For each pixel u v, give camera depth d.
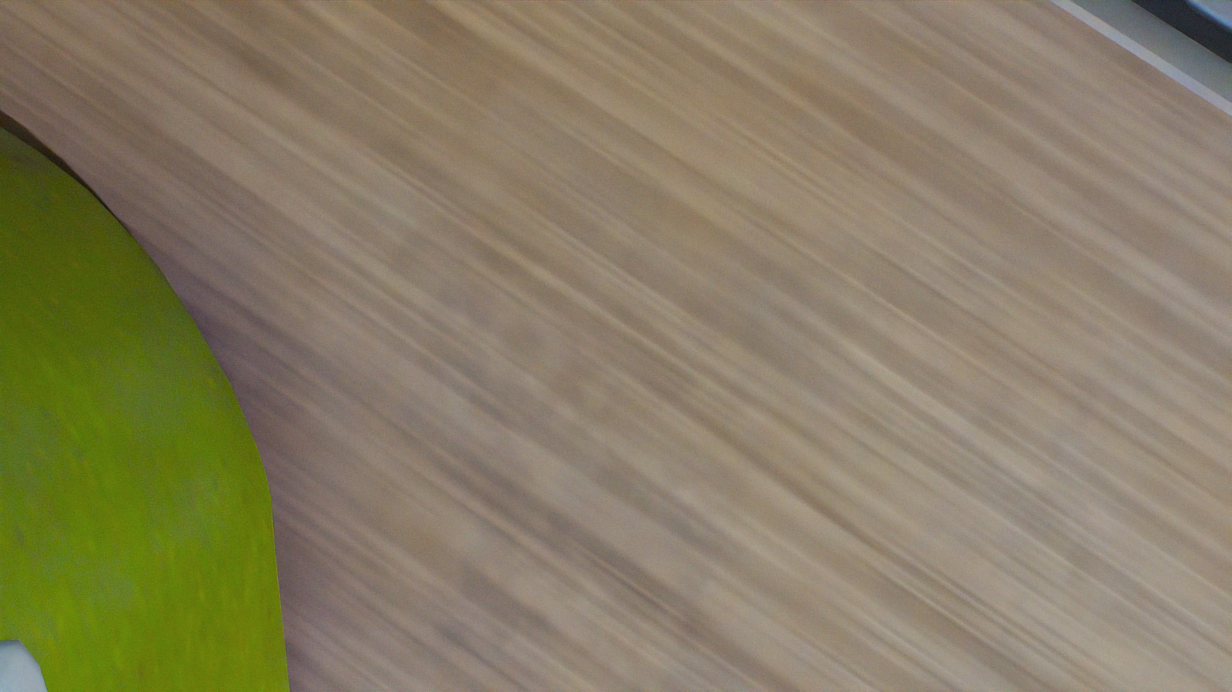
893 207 0.164
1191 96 0.156
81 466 0.153
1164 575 0.163
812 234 0.166
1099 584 0.164
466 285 0.174
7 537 0.142
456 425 0.176
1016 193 0.161
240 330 0.180
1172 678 0.164
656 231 0.169
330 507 0.180
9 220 0.165
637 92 0.168
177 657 0.158
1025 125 0.160
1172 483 0.162
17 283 0.159
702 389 0.170
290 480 0.181
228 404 0.177
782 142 0.165
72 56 0.180
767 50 0.164
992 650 0.167
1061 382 0.163
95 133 0.181
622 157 0.169
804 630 0.171
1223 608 0.162
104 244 0.174
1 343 0.152
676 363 0.170
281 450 0.181
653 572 0.174
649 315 0.170
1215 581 0.162
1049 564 0.165
